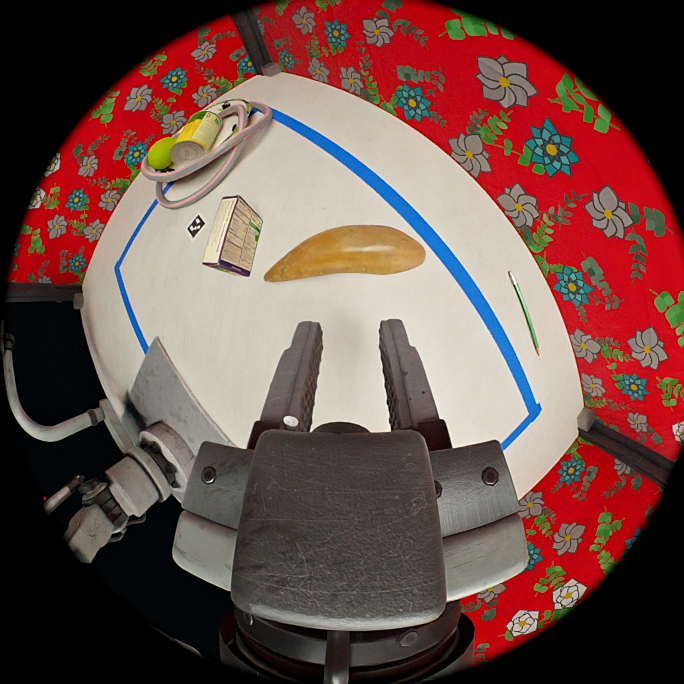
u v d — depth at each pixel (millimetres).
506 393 259
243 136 181
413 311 251
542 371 253
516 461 271
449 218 236
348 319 255
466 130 155
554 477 249
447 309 250
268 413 57
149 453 210
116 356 276
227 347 263
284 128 223
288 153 230
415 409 57
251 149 229
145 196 237
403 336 85
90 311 270
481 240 238
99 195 158
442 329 252
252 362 264
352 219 242
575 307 200
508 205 210
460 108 127
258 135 225
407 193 235
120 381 282
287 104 214
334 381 263
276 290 253
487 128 128
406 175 231
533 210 175
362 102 212
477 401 261
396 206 237
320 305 254
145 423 278
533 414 261
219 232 177
